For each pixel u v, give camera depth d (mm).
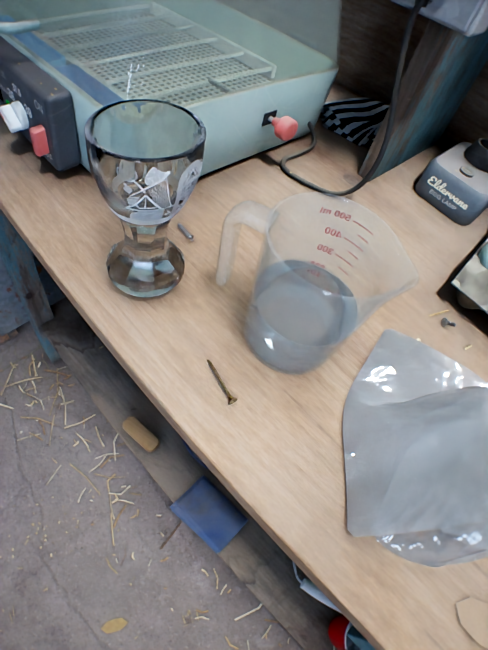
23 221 368
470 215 461
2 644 766
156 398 293
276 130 418
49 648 776
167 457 871
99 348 995
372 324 362
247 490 263
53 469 1002
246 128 420
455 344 364
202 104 349
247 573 757
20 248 785
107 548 916
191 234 391
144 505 990
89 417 1095
